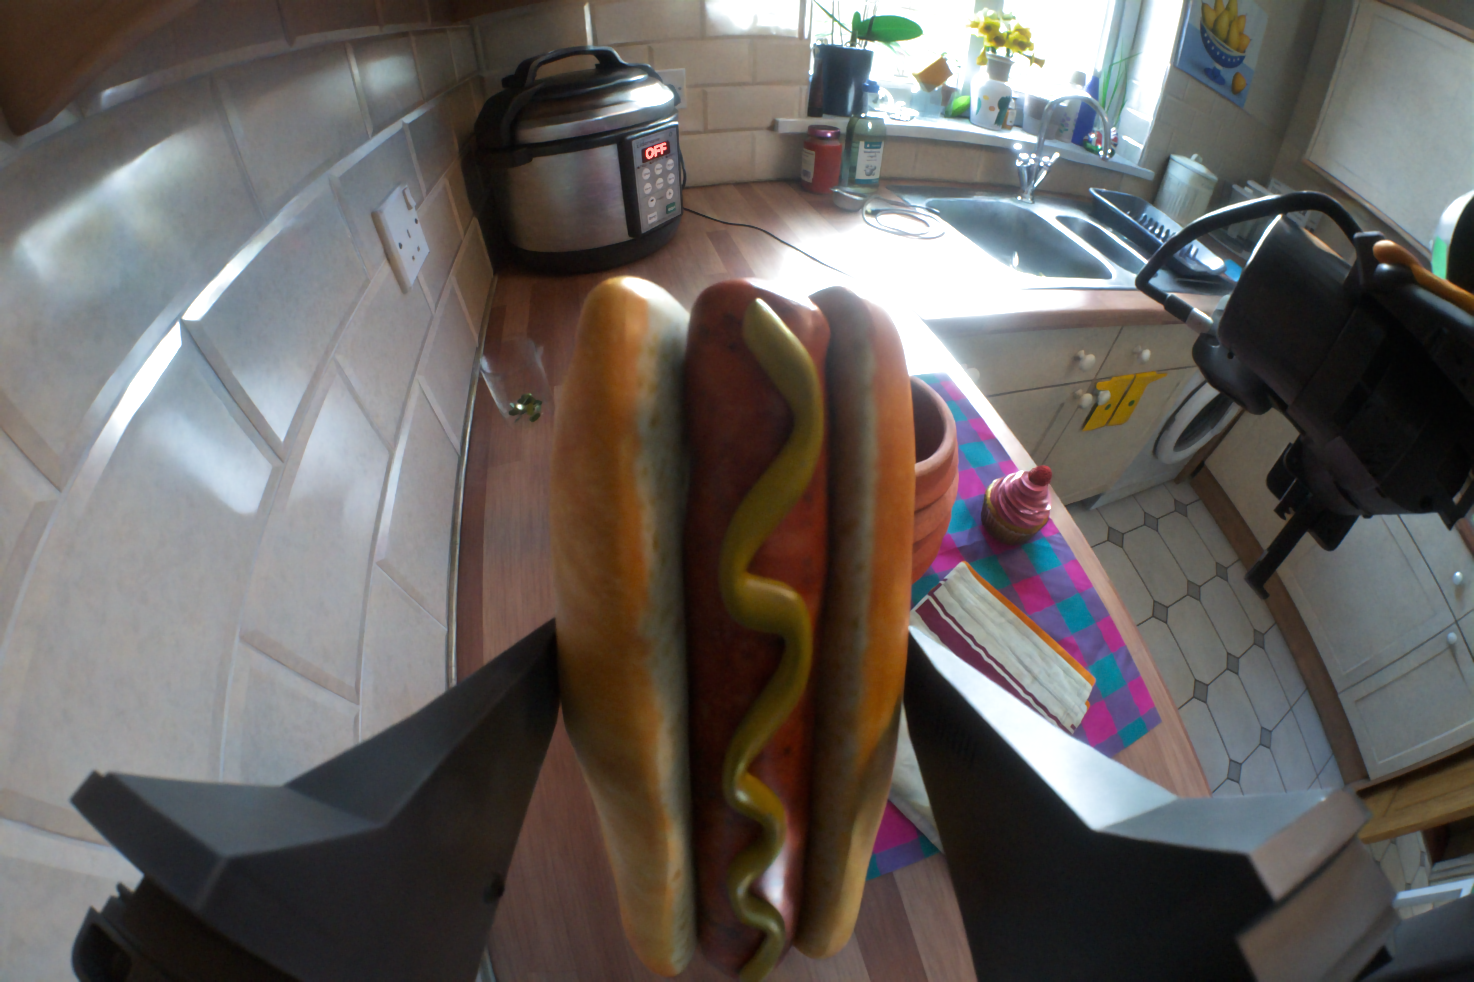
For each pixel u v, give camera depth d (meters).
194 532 0.133
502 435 0.523
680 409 0.078
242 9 0.106
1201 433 1.305
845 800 0.076
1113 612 0.382
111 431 0.091
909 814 0.292
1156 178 1.096
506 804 0.066
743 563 0.066
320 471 0.241
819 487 0.074
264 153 0.170
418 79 0.394
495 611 0.397
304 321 0.232
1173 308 0.188
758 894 0.076
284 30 0.151
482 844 0.058
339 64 0.228
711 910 0.079
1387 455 0.069
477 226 0.664
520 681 0.072
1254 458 1.238
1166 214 1.092
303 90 0.193
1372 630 0.723
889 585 0.075
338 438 0.266
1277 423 1.111
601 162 0.594
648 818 0.072
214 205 0.139
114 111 0.059
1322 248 0.081
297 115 0.194
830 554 0.079
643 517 0.069
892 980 0.221
